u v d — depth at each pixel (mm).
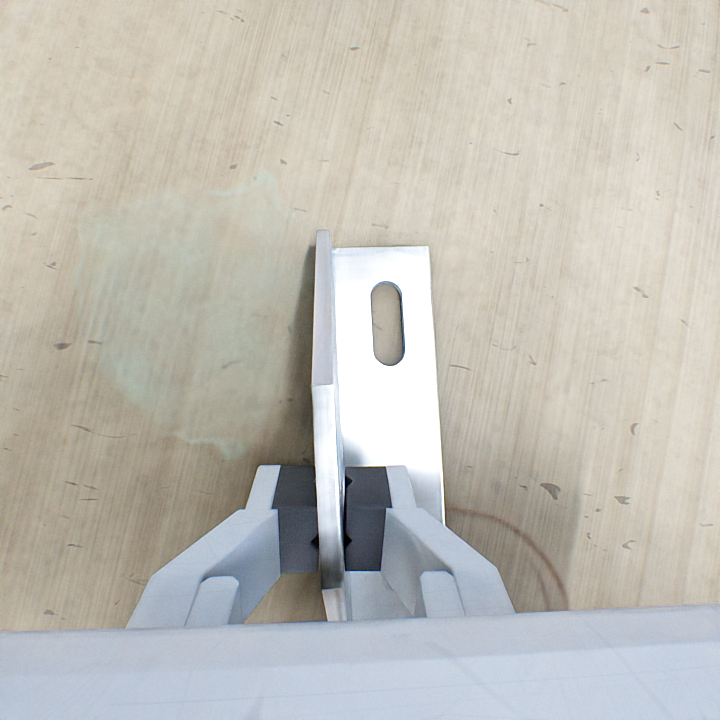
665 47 163
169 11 145
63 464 135
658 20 163
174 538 137
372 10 152
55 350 136
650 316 157
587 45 160
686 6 165
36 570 132
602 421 153
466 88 154
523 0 158
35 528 133
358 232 147
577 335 153
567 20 159
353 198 148
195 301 141
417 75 152
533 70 157
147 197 141
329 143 148
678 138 161
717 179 162
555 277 154
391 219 149
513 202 153
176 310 140
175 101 144
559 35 159
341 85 149
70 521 134
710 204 161
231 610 60
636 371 155
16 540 132
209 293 142
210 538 73
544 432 150
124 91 142
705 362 158
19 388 135
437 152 152
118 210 140
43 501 134
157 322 140
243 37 147
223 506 139
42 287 137
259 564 80
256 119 146
